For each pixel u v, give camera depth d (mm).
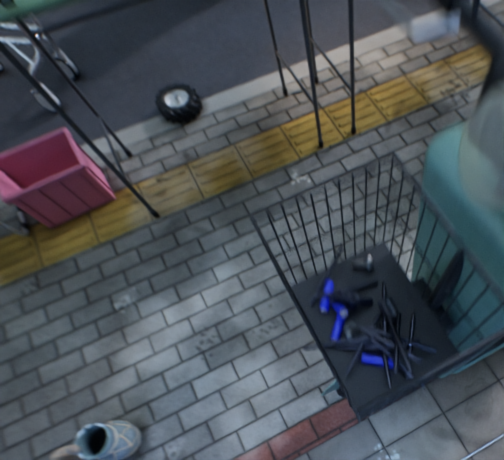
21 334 1328
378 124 1661
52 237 1472
